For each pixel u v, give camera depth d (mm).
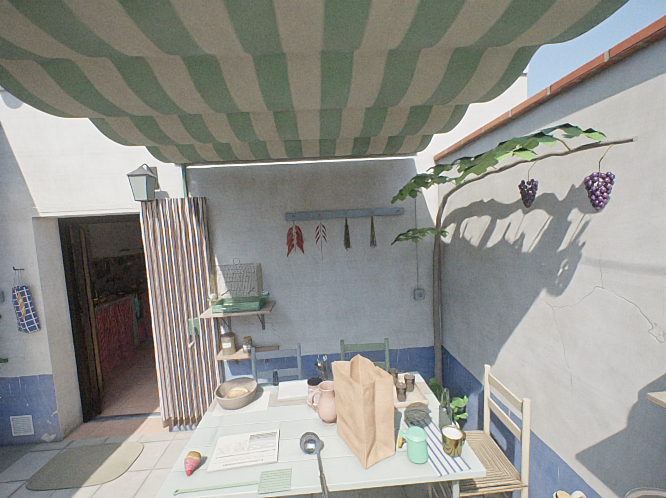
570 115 1191
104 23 730
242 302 2234
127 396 3180
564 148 1228
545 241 1360
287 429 1446
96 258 4467
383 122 1601
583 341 1191
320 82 1123
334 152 2135
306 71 1076
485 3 738
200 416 2543
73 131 2339
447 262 2411
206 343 2493
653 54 893
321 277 2525
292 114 1509
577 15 795
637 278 975
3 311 2420
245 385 1813
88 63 997
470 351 2117
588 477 1205
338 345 2579
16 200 2358
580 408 1224
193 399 2533
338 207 2486
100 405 2953
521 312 1552
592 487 1189
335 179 2467
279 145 1995
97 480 2084
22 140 2326
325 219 2489
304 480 1149
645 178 934
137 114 1298
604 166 1064
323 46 887
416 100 1296
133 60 996
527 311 1506
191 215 2361
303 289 2526
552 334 1350
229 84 1104
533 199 1294
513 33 861
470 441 1698
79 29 745
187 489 1131
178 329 2454
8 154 2329
